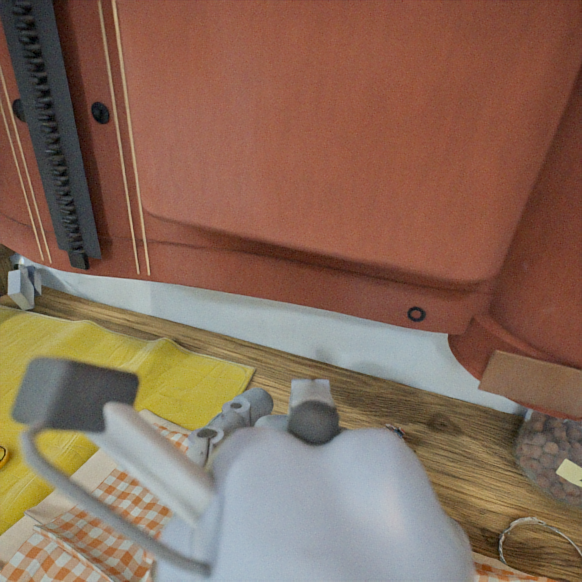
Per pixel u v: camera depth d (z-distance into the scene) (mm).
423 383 430
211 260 212
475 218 120
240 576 91
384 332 414
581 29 95
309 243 142
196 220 153
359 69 111
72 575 234
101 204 212
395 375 436
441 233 125
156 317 502
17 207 233
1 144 214
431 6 99
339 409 392
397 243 131
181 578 113
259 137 129
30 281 502
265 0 110
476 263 127
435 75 106
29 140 203
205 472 121
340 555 95
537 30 95
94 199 212
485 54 100
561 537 299
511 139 108
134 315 501
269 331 464
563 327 163
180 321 504
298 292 210
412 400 410
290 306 437
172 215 155
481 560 262
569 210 151
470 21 98
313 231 139
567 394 170
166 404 378
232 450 118
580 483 298
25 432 86
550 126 107
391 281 194
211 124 132
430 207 123
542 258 164
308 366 444
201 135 135
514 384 176
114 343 447
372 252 136
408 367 426
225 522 100
